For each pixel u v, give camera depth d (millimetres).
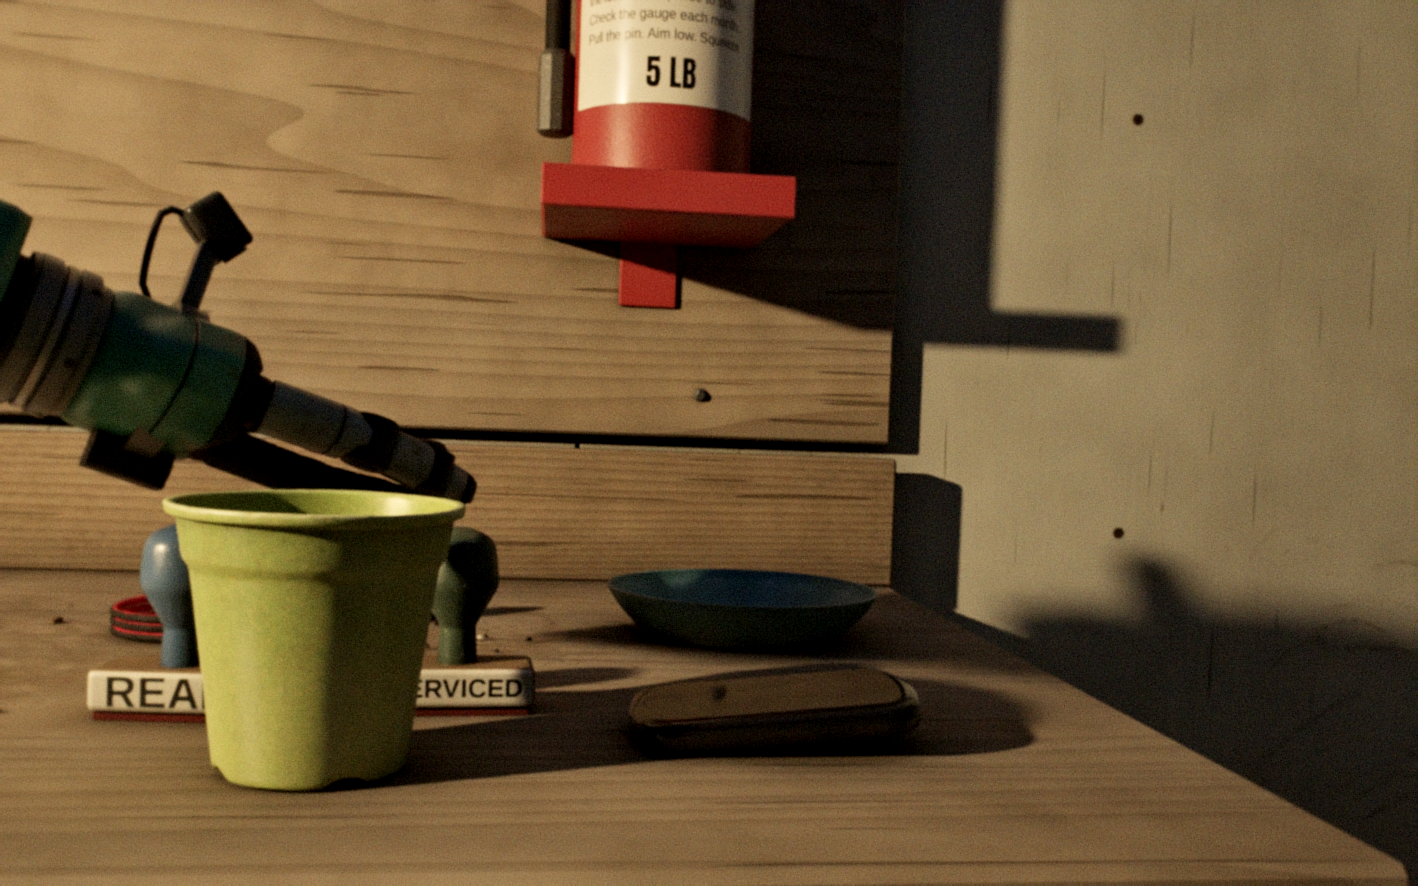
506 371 901
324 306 884
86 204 862
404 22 883
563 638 671
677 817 384
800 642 653
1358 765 1014
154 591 469
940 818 392
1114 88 968
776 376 924
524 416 903
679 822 379
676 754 454
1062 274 968
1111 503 980
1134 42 968
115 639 624
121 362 488
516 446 897
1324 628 1006
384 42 882
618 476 891
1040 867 352
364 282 887
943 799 411
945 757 463
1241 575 996
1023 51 958
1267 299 989
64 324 482
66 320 483
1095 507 979
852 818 389
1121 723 525
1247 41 979
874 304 931
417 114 887
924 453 961
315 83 877
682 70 773
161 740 448
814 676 503
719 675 592
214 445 510
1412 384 1007
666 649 651
